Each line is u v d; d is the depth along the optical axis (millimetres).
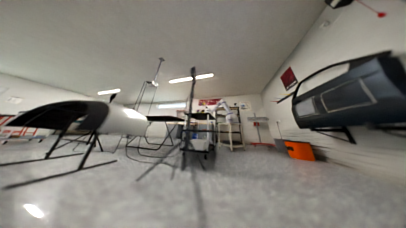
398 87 562
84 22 1454
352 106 762
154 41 1723
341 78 860
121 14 1334
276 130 2664
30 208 410
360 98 713
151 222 368
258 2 1159
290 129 2048
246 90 3551
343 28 1024
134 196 507
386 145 801
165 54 2009
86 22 1453
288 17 1295
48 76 3091
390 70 607
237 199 514
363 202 529
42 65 2536
